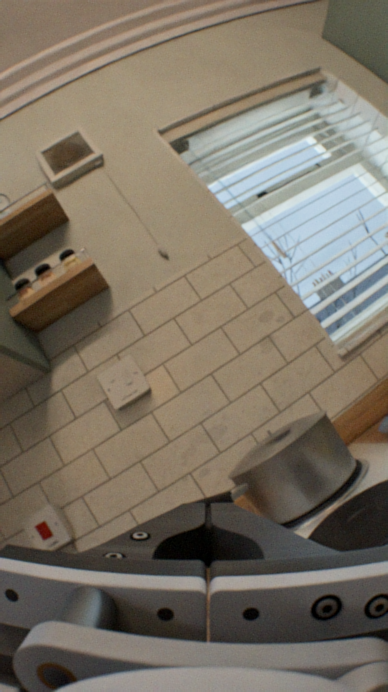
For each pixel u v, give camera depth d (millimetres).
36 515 662
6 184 950
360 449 576
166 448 725
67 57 1050
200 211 878
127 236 868
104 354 787
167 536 94
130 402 743
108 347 791
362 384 740
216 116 1003
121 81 1055
